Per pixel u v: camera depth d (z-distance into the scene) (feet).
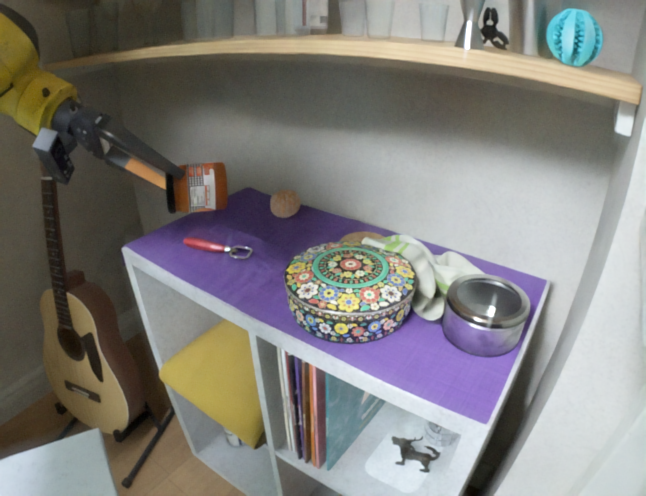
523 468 1.797
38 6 3.202
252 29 2.981
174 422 4.428
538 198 2.355
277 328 2.080
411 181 2.821
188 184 1.699
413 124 2.625
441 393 1.714
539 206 2.372
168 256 2.663
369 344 1.984
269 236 2.891
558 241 2.386
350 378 1.885
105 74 4.154
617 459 1.279
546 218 2.375
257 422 2.797
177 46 2.230
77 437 1.414
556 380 1.553
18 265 3.948
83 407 3.811
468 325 1.850
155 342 3.153
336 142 3.029
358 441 2.855
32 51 1.382
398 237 2.407
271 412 2.581
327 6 2.313
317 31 2.351
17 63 1.325
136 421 3.959
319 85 2.889
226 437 4.035
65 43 3.591
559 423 1.573
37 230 4.059
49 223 3.138
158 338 3.170
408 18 2.304
